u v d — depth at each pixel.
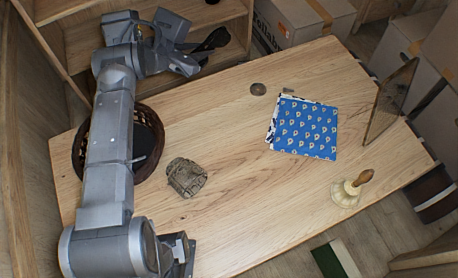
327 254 0.884
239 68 0.896
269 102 0.837
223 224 0.682
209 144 0.778
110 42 0.438
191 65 0.544
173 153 0.767
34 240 0.658
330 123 0.798
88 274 0.244
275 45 1.290
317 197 0.708
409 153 0.758
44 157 0.908
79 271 0.242
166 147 0.775
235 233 0.672
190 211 0.697
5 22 0.889
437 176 0.967
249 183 0.727
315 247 1.055
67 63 1.044
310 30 1.118
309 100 0.835
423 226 1.074
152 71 0.515
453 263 0.666
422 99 1.122
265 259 0.643
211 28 1.461
